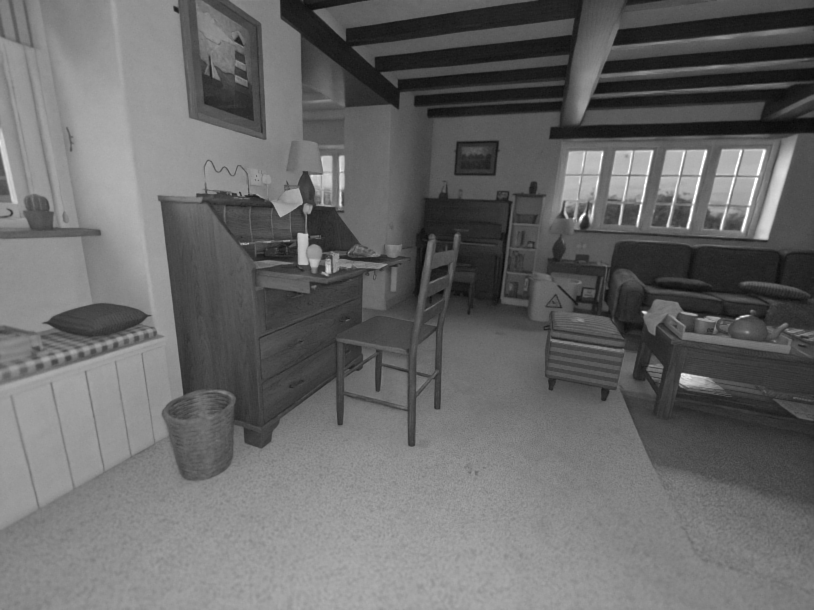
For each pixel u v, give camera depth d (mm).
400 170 3666
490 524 1180
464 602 936
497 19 2121
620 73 2749
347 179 3576
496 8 2111
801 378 1645
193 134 1524
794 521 1247
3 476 1058
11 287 1344
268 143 1930
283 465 1404
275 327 1484
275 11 1856
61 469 1193
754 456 1599
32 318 1412
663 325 2008
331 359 1947
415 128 3902
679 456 1572
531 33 2397
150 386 1442
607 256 4070
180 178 1496
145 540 1064
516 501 1283
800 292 2896
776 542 1158
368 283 3745
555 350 2056
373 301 3751
